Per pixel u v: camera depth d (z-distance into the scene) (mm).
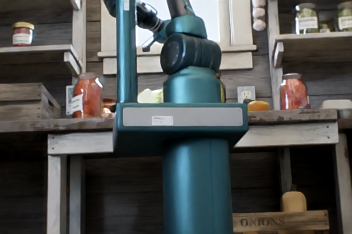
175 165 1845
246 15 2792
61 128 2219
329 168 2631
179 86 1922
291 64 2747
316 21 2493
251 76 2743
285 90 2368
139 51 2764
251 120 2191
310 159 2644
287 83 2377
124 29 1907
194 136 1848
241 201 2617
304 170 2635
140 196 2642
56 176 2224
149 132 1793
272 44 2673
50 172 2229
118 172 2671
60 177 2224
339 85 2714
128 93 1858
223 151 1872
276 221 2160
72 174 2557
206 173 1824
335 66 2735
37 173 2688
